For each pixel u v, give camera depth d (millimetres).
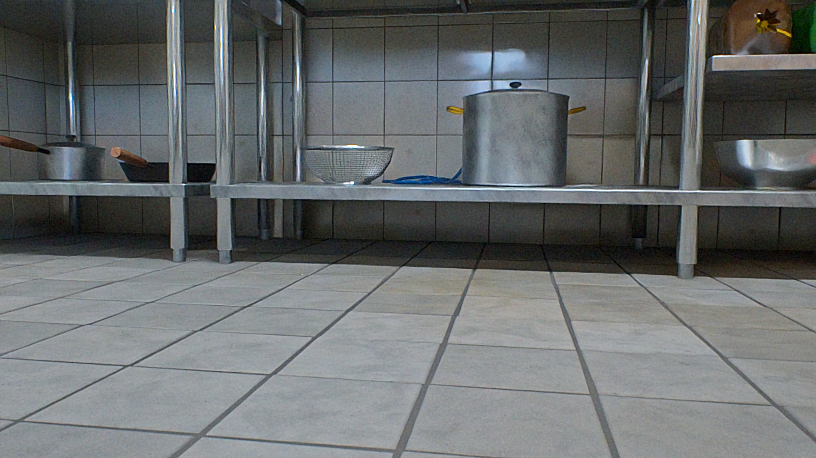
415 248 1765
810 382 653
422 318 926
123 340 790
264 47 1905
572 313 964
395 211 1945
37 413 553
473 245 1846
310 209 1988
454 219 1918
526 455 479
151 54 2030
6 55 1871
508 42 1852
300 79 1894
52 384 629
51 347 756
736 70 1234
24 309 960
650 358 732
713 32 1406
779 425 540
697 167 1261
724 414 564
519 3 1741
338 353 742
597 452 485
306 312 959
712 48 1413
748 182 1415
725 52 1309
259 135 1926
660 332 853
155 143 2053
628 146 1822
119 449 484
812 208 1758
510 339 812
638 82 1752
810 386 640
